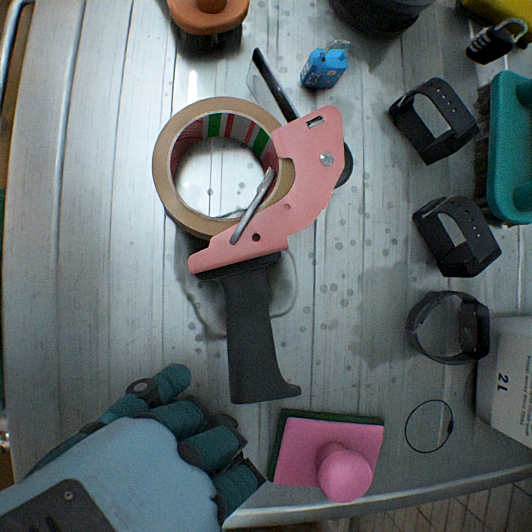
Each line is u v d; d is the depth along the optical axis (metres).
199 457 0.120
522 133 0.317
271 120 0.264
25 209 0.286
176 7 0.269
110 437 0.111
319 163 0.263
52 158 0.291
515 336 0.297
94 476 0.098
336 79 0.311
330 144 0.265
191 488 0.107
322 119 0.263
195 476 0.112
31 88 0.288
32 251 0.287
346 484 0.259
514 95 0.317
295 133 0.261
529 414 0.271
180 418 0.141
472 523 0.544
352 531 1.041
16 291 0.284
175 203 0.251
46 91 0.290
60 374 0.291
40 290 0.287
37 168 0.288
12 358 0.281
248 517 0.309
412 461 0.340
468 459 0.350
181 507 0.101
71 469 0.098
